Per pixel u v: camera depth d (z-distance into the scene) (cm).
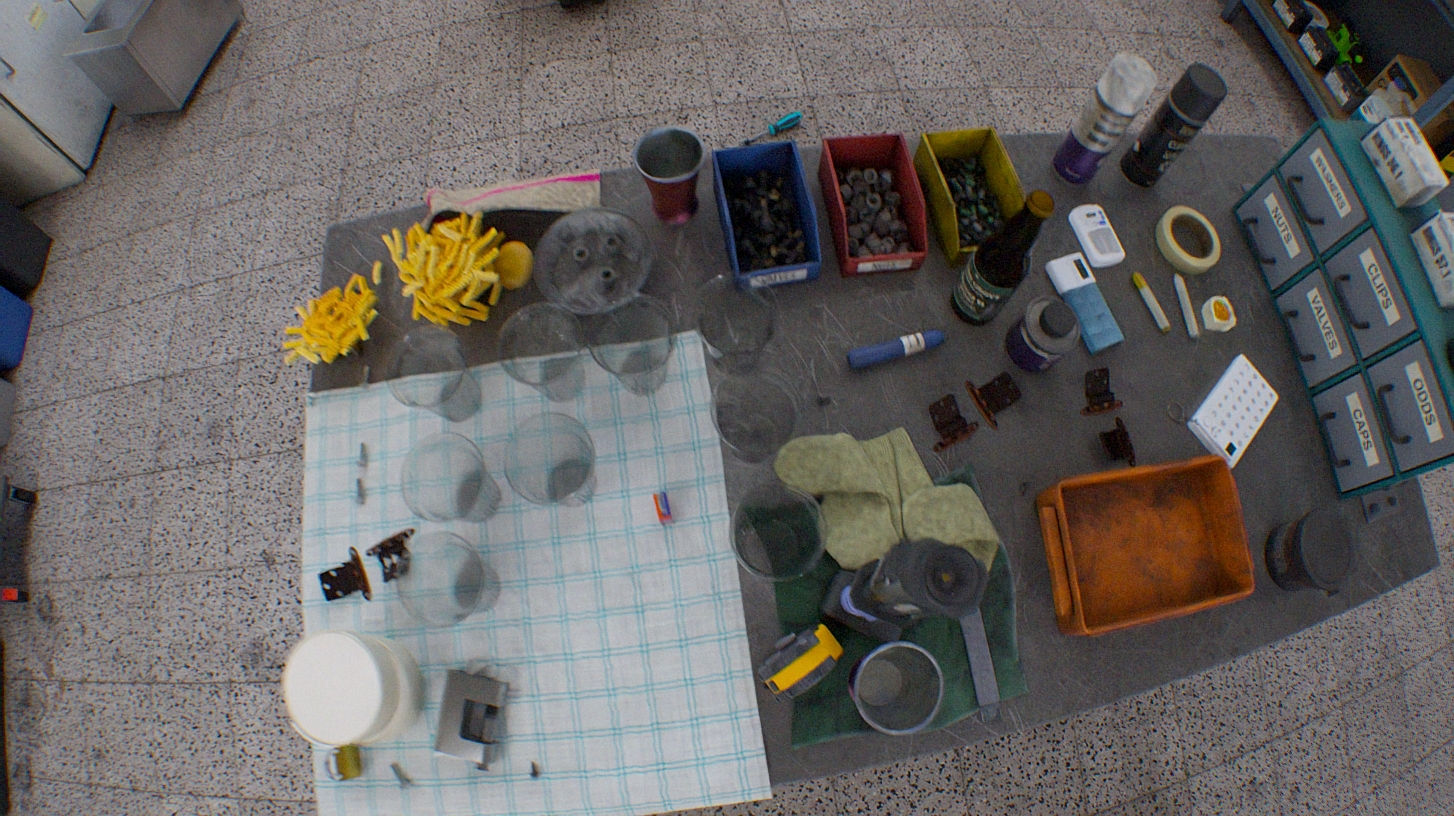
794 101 200.8
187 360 171.8
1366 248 67.0
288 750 139.3
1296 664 147.4
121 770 133.1
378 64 207.8
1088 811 137.9
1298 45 200.9
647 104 199.8
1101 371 80.9
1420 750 136.6
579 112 198.8
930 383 81.7
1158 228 88.8
